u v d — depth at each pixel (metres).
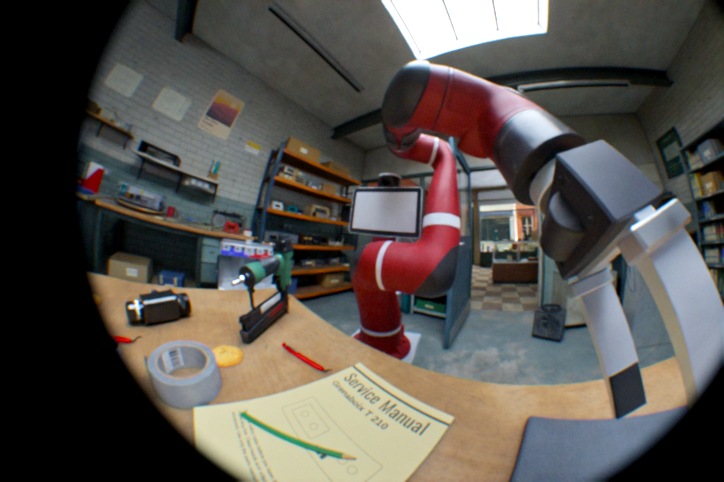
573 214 0.072
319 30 1.140
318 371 0.170
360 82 1.889
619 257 1.031
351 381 0.165
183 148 0.751
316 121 2.535
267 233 1.375
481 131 0.176
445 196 0.458
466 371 0.798
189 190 0.825
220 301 0.224
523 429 0.066
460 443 0.065
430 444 0.065
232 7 0.541
